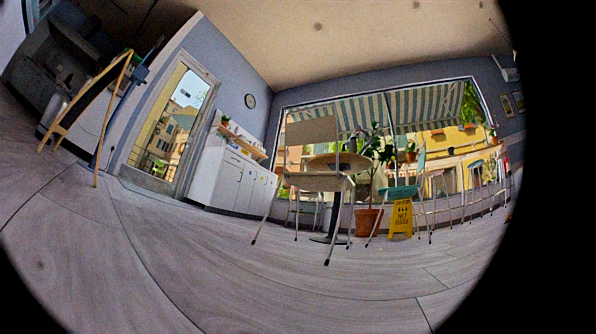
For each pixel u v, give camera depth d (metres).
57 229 0.129
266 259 0.537
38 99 1.571
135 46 3.907
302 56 3.301
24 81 1.160
